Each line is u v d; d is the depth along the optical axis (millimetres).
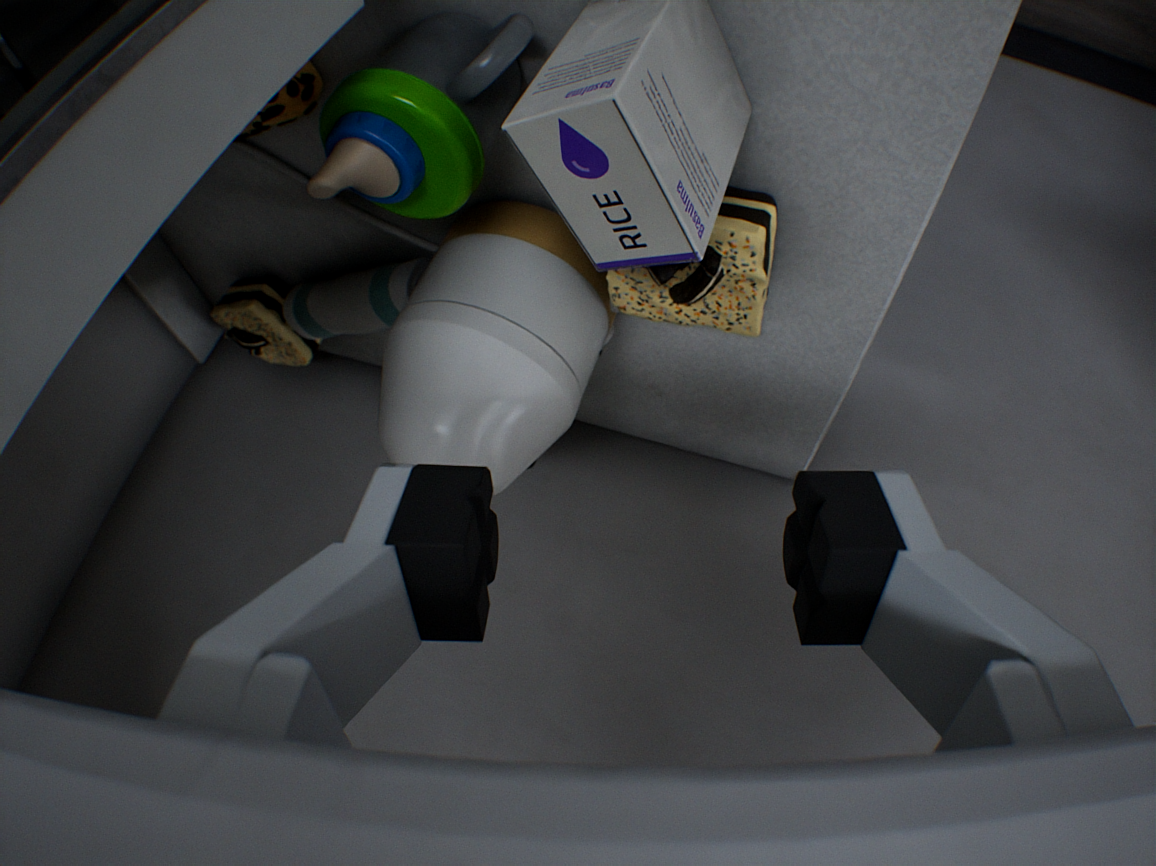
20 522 475
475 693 492
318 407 615
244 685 59
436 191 277
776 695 482
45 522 502
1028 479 552
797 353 415
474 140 260
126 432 576
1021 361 609
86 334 504
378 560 75
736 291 326
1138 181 735
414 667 502
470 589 84
